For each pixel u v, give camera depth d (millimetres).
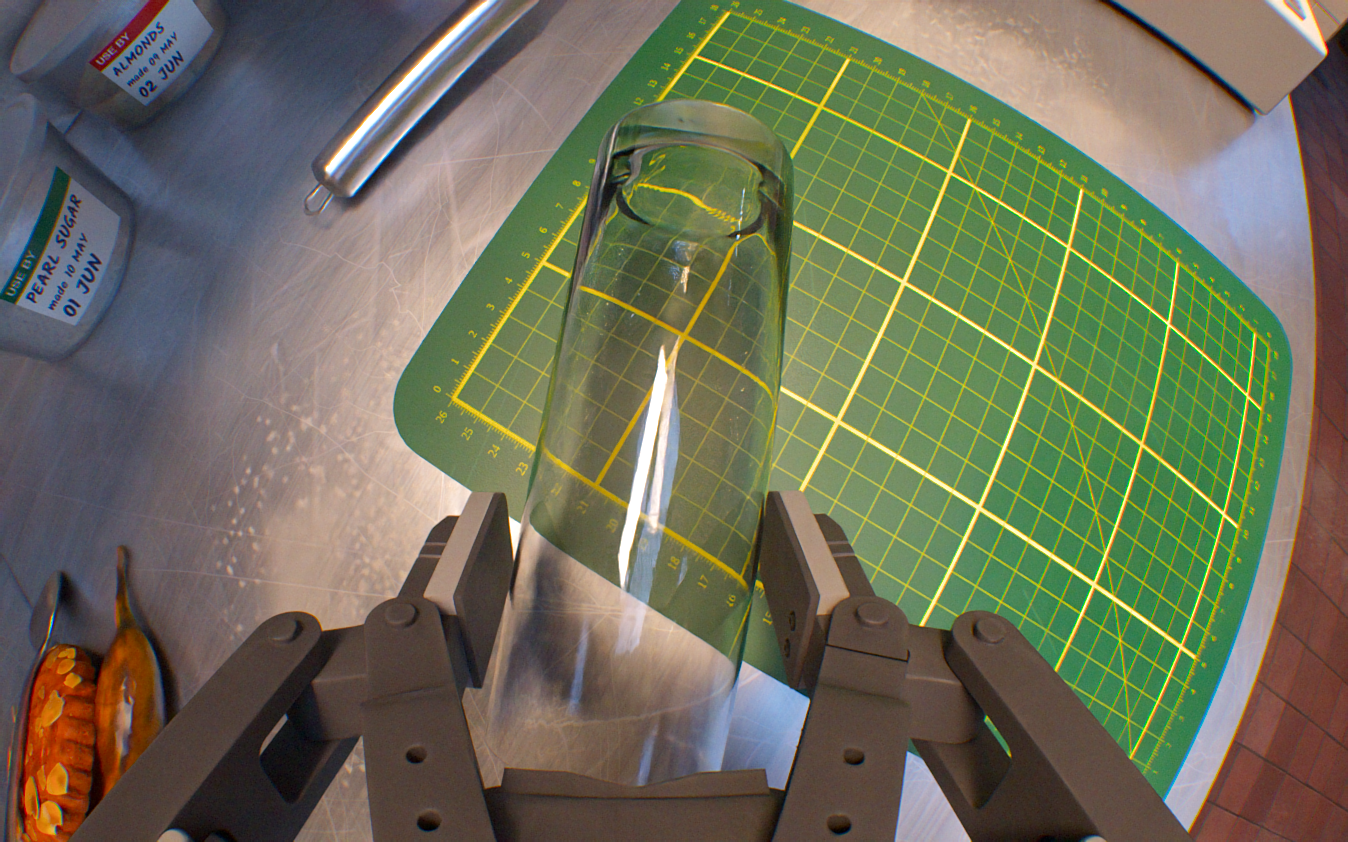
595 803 59
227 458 189
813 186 175
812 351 165
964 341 159
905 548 151
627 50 199
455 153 199
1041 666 67
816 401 163
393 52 217
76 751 136
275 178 212
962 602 146
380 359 187
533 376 175
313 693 80
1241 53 137
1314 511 797
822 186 175
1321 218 904
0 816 178
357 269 195
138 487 194
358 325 191
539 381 175
